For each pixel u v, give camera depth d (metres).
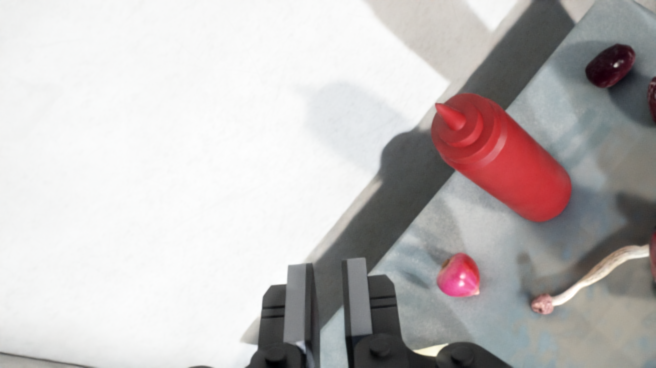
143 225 0.690
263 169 0.737
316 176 0.787
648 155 0.673
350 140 0.785
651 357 0.626
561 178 0.674
